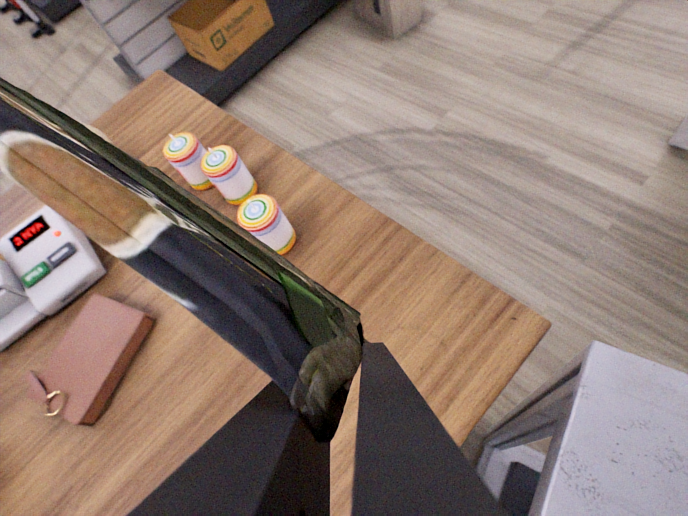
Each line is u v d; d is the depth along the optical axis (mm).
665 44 1603
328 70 1968
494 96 1670
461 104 1689
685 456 260
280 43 2063
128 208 81
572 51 1690
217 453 62
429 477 51
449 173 1545
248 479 54
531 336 326
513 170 1491
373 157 1661
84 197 81
